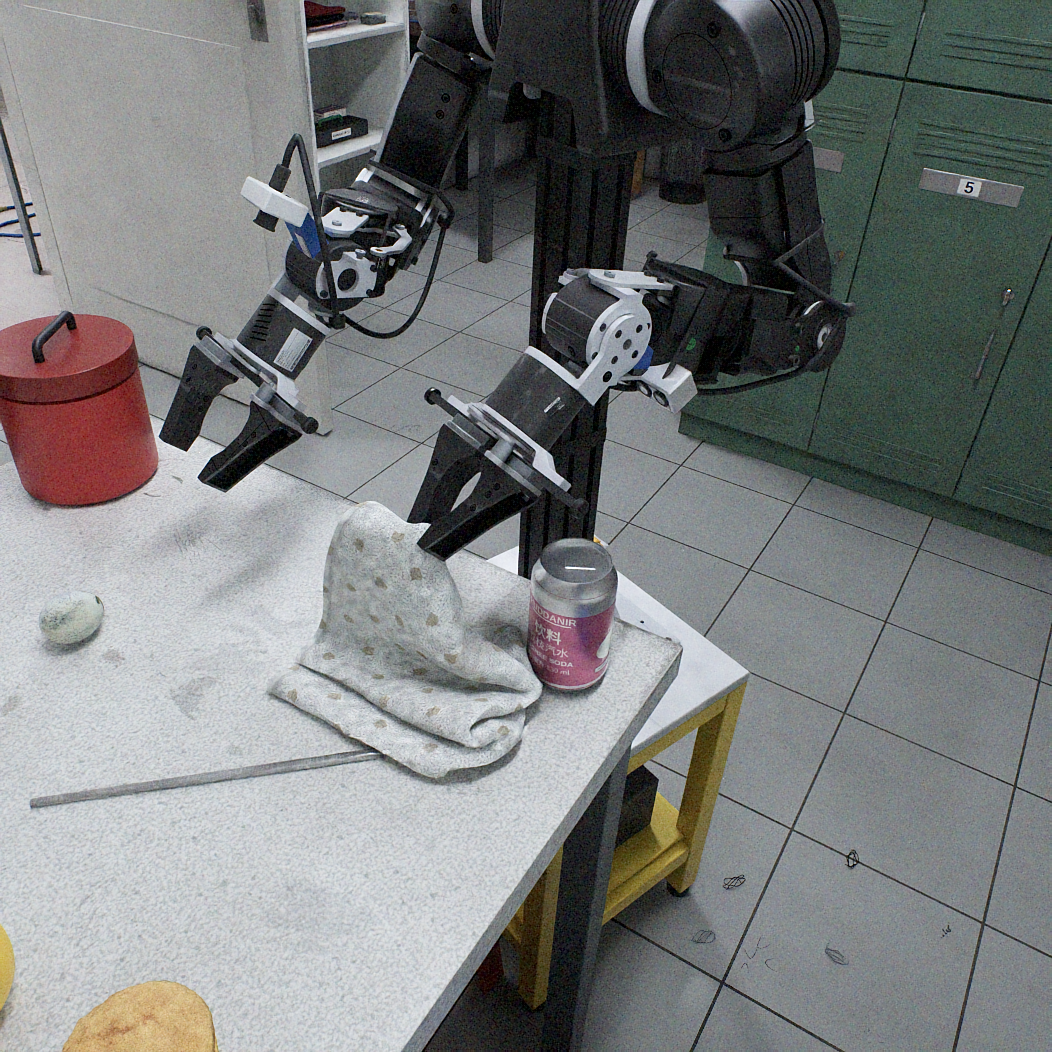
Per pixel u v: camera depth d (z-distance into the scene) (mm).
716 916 1397
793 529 2192
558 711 731
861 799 1581
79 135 2330
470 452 655
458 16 807
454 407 691
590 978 1082
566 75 724
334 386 2639
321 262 724
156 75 2090
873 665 1841
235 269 2272
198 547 872
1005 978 1341
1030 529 2146
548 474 623
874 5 1783
